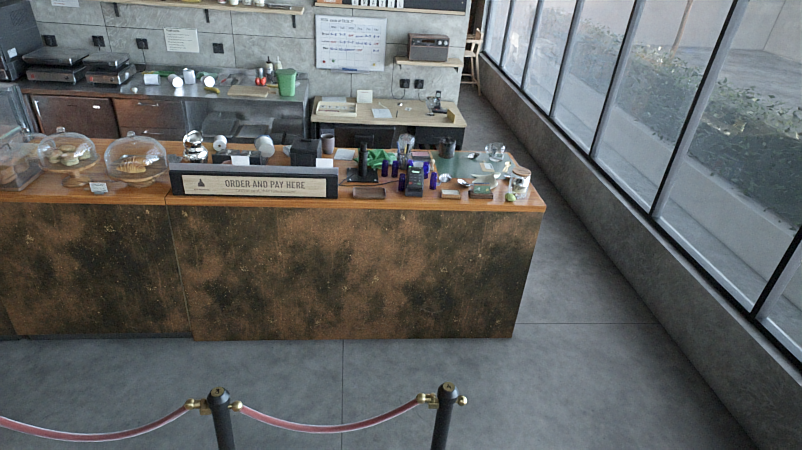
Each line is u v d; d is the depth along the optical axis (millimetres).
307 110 4378
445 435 1617
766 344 2543
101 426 2392
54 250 2485
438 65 4269
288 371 2746
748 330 2625
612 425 2595
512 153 5656
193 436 2376
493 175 2751
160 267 2589
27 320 2697
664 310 3276
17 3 3803
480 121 6517
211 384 2638
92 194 2365
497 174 2839
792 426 2361
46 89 3709
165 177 2561
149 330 2804
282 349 2881
